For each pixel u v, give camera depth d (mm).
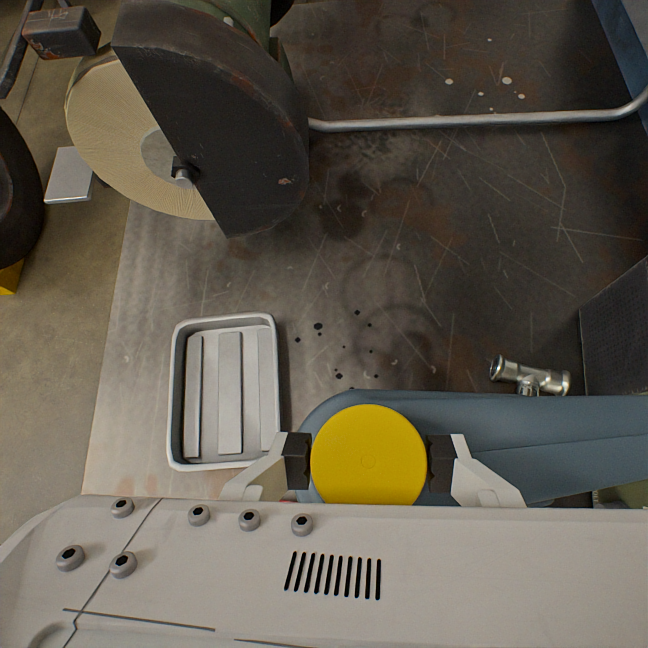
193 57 262
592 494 378
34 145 1865
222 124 314
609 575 90
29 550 100
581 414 183
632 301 343
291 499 413
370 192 538
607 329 378
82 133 333
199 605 88
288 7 555
